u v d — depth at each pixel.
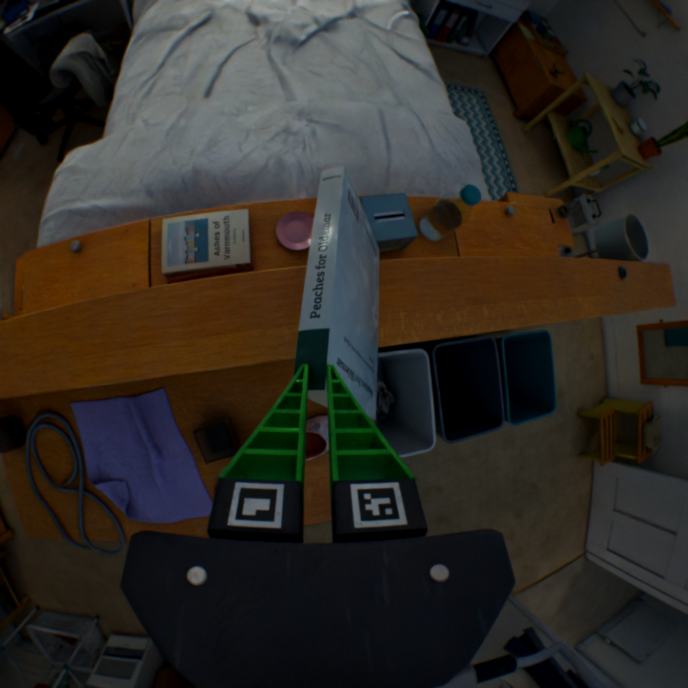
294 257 0.724
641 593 2.266
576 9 1.206
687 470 1.304
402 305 0.571
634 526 1.532
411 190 0.920
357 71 1.034
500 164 1.855
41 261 0.588
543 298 0.641
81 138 1.317
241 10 0.932
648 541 1.396
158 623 0.056
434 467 1.702
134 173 0.704
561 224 1.220
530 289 0.633
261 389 0.755
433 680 0.051
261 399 0.754
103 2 0.965
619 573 1.609
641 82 1.052
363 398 0.266
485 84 1.893
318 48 1.007
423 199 0.794
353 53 1.039
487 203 0.836
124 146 0.730
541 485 1.864
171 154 0.735
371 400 0.291
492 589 0.072
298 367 0.199
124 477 0.673
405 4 1.130
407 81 1.080
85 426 0.655
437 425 1.228
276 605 0.067
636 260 0.852
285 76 0.969
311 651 0.057
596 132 1.624
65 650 1.081
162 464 0.690
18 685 0.623
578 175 1.592
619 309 0.705
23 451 0.604
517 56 1.642
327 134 0.865
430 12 1.463
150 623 0.056
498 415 1.260
